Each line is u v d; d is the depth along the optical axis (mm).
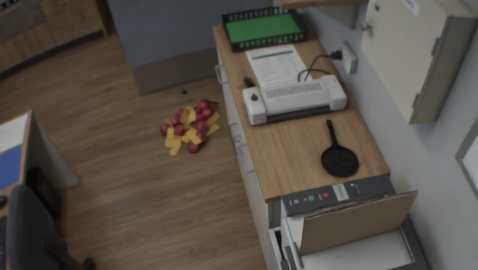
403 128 1150
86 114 2606
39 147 1951
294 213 1184
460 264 1039
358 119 1425
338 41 1404
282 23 1624
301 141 1384
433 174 1059
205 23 2217
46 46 2736
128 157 2448
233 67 1528
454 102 841
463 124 838
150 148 2469
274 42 1577
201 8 2092
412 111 899
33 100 2708
